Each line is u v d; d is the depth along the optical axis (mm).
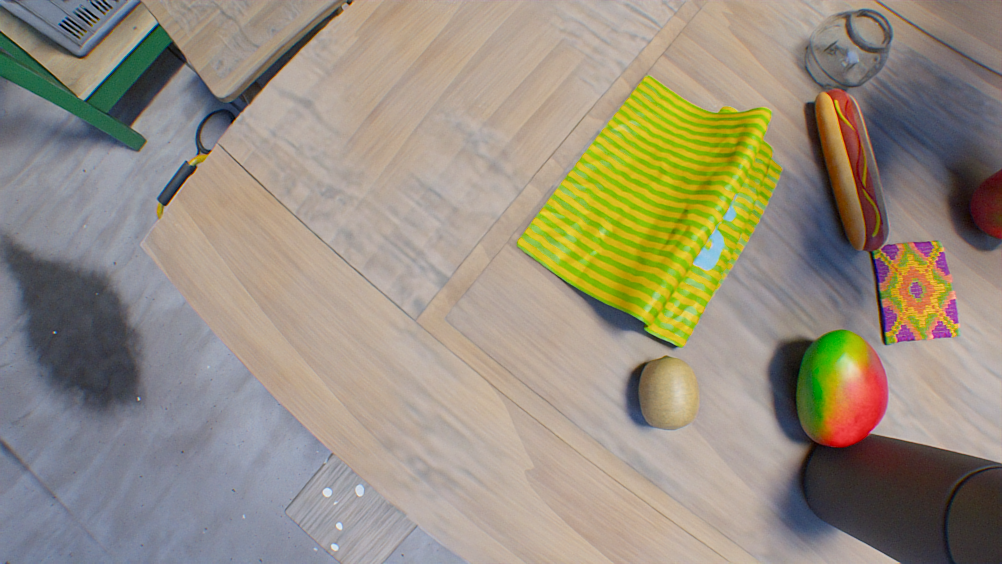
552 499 299
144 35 932
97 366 1032
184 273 324
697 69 361
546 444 305
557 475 302
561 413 319
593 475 302
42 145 1140
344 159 337
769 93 358
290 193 333
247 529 971
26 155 1135
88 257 1081
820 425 270
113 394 1020
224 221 331
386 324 318
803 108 357
